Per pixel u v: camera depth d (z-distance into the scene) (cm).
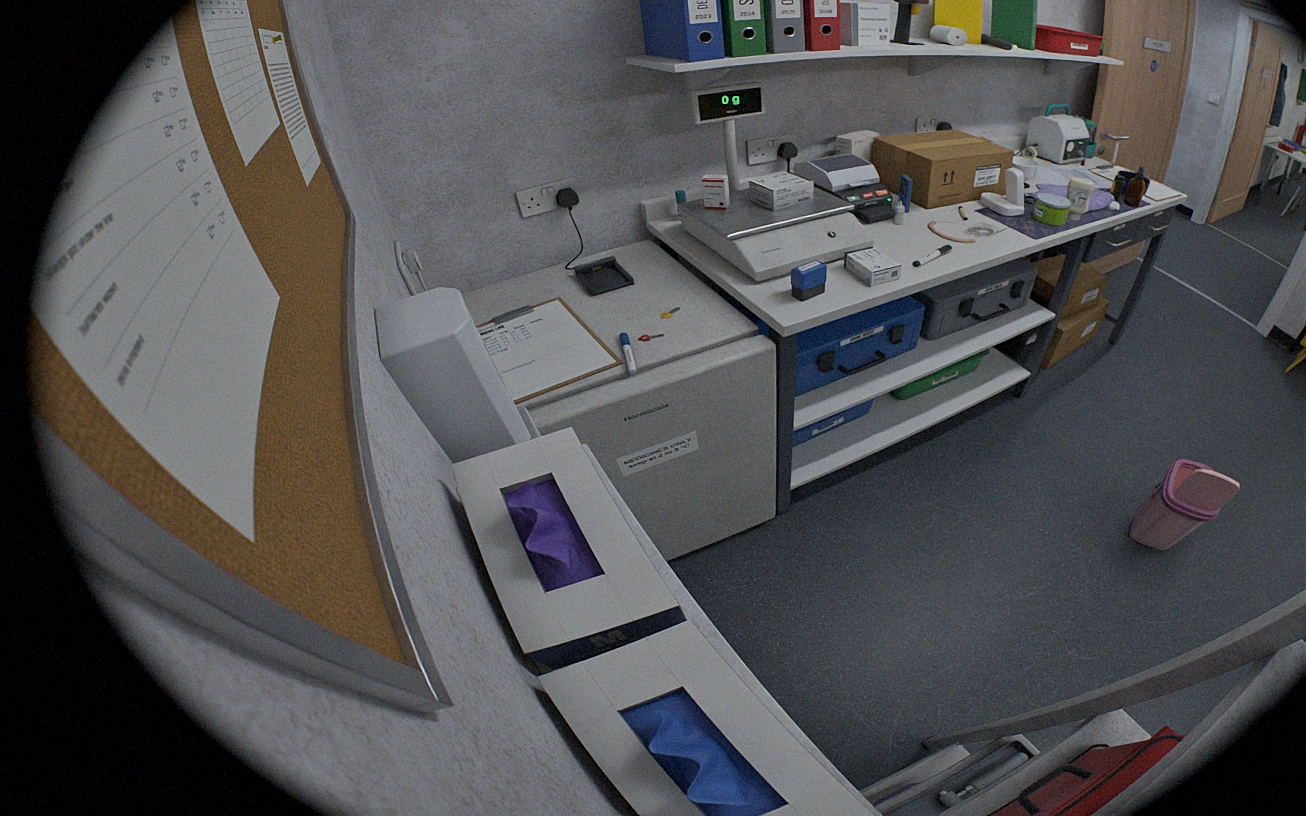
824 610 148.1
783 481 161.0
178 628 8.1
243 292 20.8
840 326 148.7
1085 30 171.8
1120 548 151.4
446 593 33.0
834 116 157.2
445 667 23.8
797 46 111.1
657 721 33.3
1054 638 130.7
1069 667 121.9
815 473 168.9
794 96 146.9
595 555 44.4
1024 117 192.0
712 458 133.3
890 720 117.8
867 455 174.9
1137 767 31.5
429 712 18.2
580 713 32.9
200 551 10.2
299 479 19.5
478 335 58.7
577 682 35.0
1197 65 263.3
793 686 129.2
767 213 130.2
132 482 8.6
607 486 58.1
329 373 30.6
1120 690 44.0
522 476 51.3
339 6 78.9
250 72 26.5
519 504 46.6
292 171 35.9
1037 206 144.4
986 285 161.6
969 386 194.0
